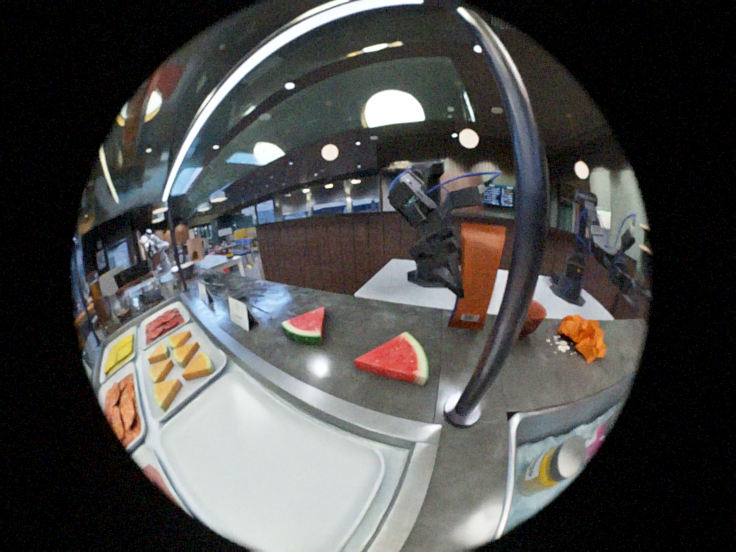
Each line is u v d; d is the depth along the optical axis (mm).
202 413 140
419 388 194
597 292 638
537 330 237
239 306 323
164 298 458
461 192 205
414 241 1417
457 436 120
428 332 301
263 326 336
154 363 180
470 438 112
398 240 1470
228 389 200
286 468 107
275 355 258
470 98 1305
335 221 1644
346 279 1828
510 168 2588
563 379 114
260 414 173
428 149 3263
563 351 160
